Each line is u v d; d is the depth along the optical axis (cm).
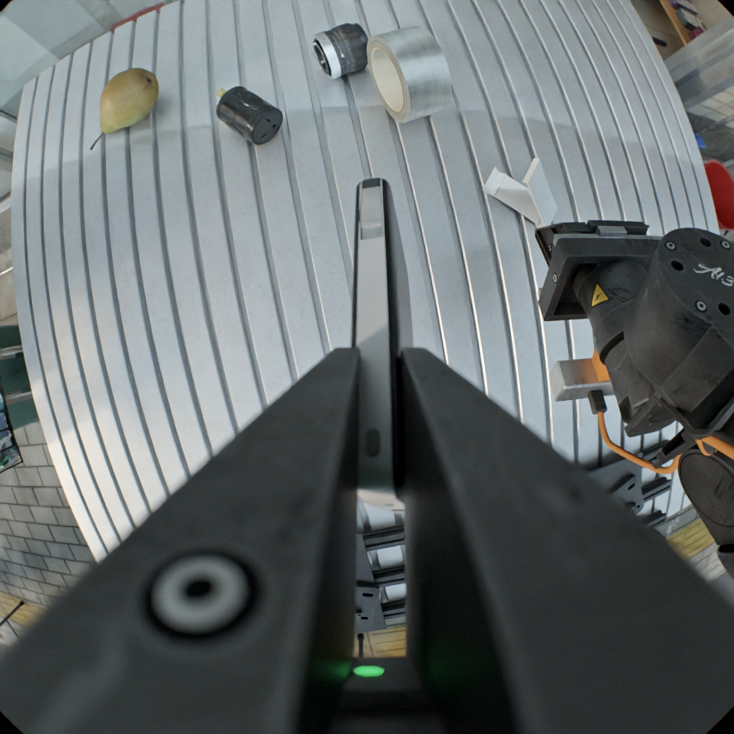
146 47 33.6
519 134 37.5
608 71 35.9
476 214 38.9
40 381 39.7
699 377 11.3
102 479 41.8
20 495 117.9
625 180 38.5
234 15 34.0
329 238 38.8
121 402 40.5
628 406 18.7
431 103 30.8
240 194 37.7
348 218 38.6
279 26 34.4
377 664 5.0
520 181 38.4
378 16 34.6
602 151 37.9
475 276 39.8
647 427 18.7
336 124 36.9
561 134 37.5
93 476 42.3
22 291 37.8
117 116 30.6
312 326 40.0
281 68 35.5
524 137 38.7
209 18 34.5
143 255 38.2
